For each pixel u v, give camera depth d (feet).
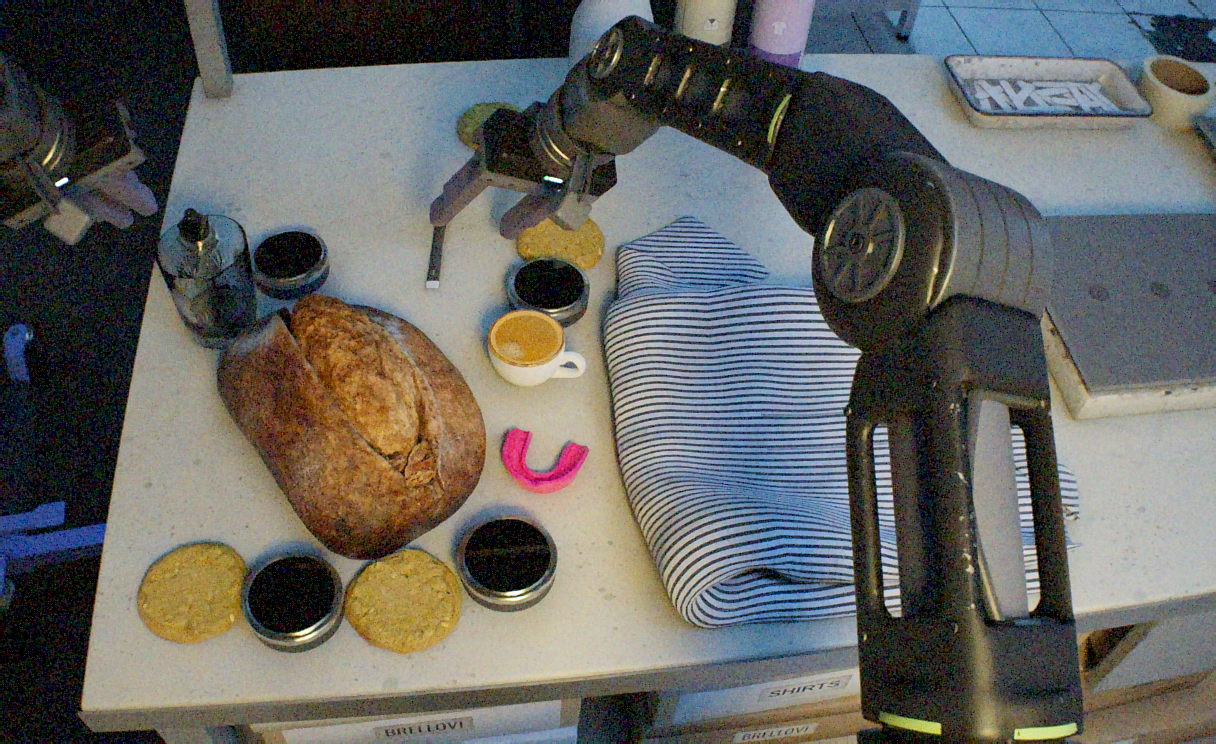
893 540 2.644
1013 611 1.427
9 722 5.195
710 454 2.834
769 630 2.617
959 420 1.430
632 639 2.582
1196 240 3.445
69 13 9.500
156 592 2.535
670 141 3.841
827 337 3.132
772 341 3.097
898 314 1.518
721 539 2.499
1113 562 2.790
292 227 3.444
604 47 2.457
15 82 2.008
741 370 3.029
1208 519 2.897
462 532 2.749
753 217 3.600
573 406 3.035
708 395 2.968
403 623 2.529
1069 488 2.893
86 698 2.378
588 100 2.520
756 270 3.412
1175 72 4.256
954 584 1.378
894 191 1.541
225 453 2.858
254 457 2.856
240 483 2.799
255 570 2.545
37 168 2.099
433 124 3.830
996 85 4.166
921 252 1.487
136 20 9.439
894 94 4.136
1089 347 3.081
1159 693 4.759
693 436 2.867
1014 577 1.444
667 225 3.547
